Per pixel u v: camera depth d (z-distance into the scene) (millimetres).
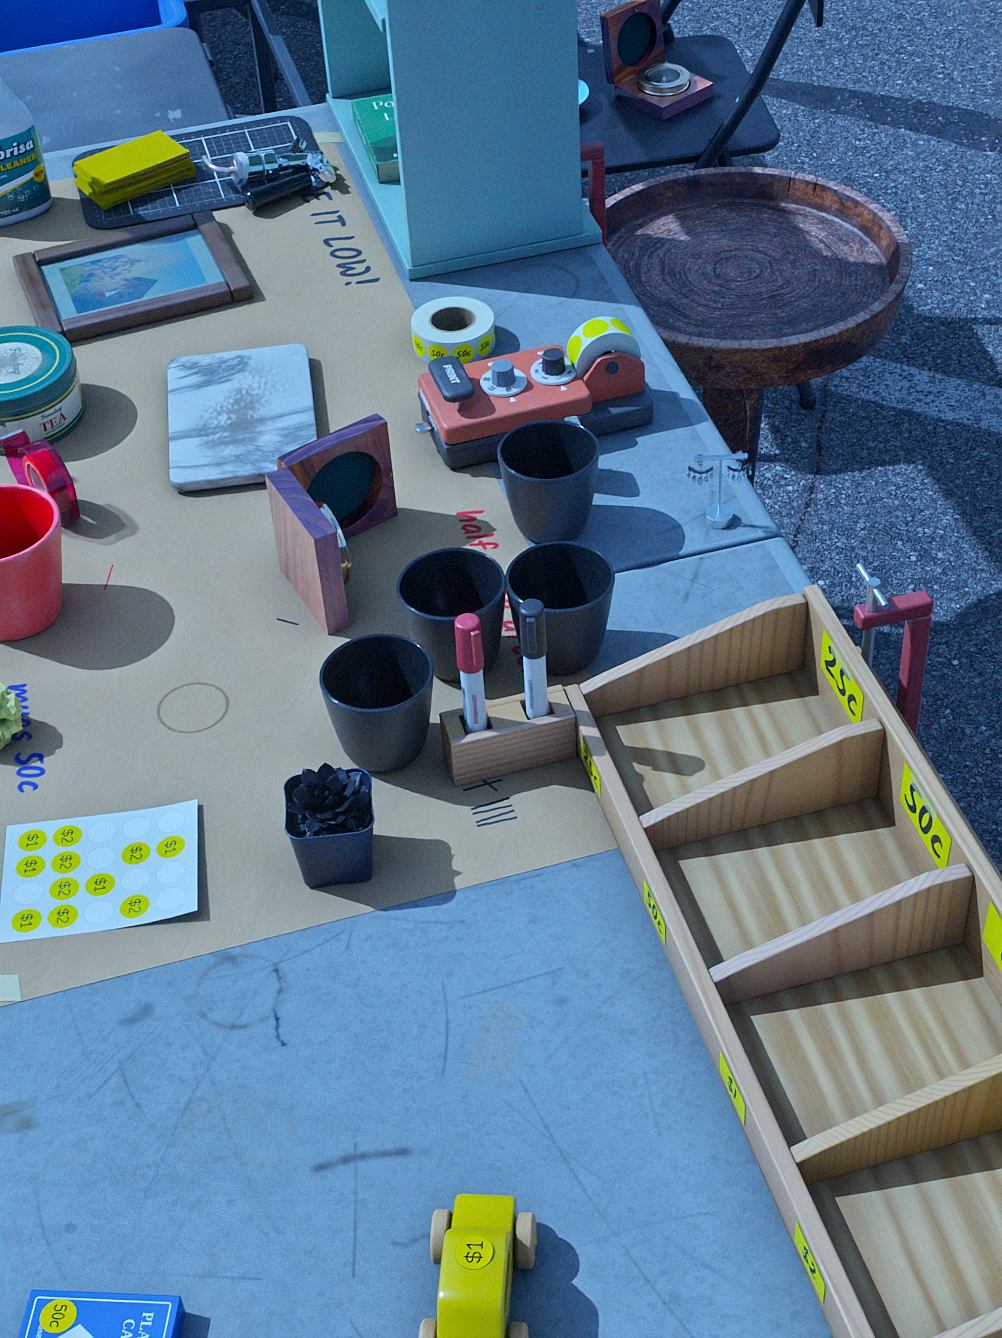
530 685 1482
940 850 1367
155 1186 1272
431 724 1564
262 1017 1365
